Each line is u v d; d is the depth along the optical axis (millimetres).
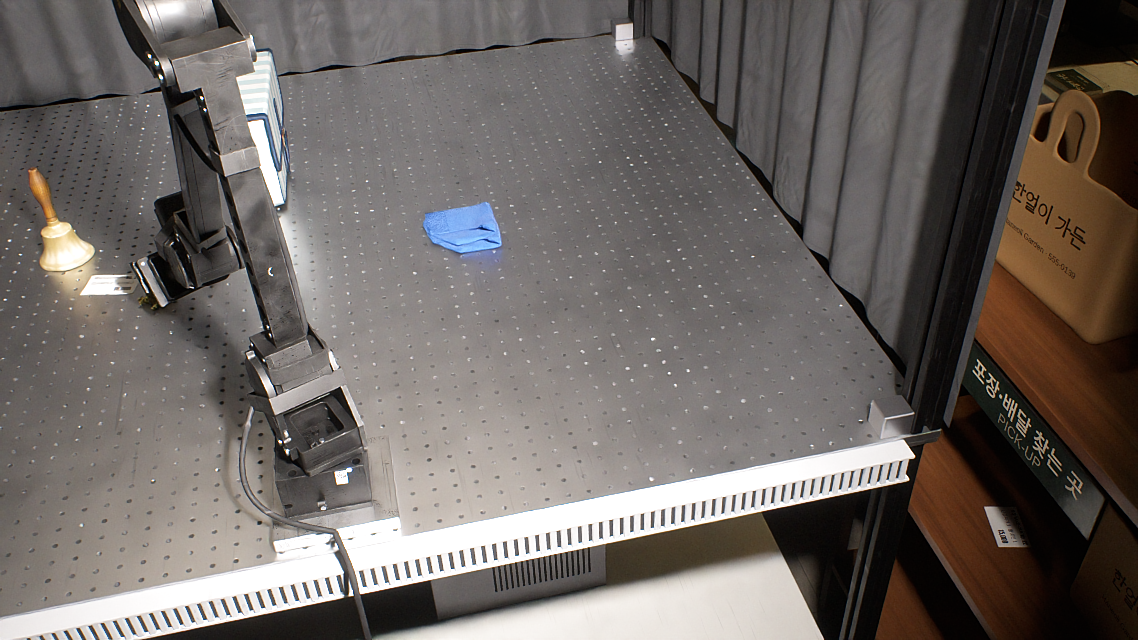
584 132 1896
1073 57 1953
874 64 1286
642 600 1844
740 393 1327
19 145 1933
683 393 1331
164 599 1107
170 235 1289
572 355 1398
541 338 1429
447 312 1483
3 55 2005
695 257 1570
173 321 1492
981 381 1338
